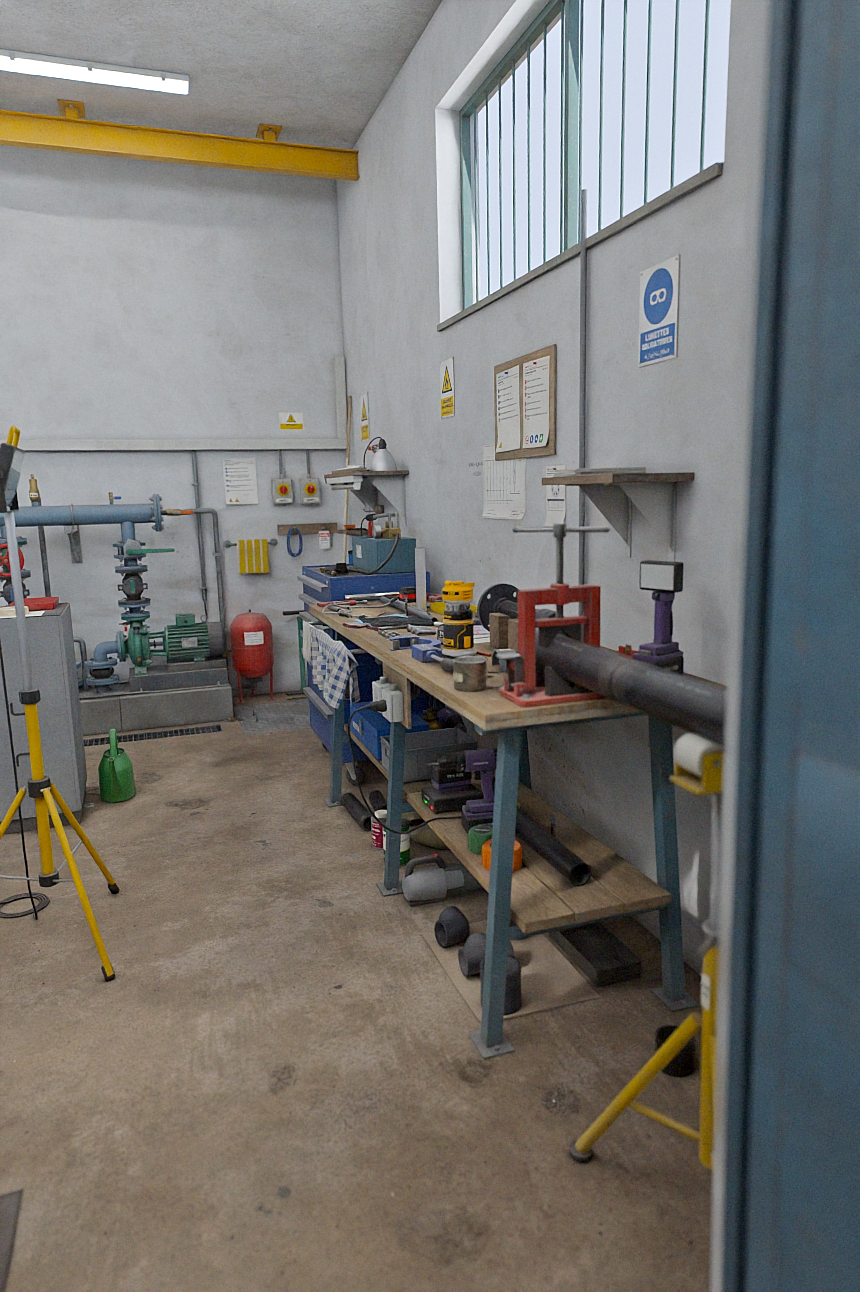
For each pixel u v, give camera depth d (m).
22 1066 2.062
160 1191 1.682
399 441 4.613
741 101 1.944
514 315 3.138
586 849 2.396
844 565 0.681
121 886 2.987
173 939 2.620
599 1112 1.856
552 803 3.162
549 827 2.556
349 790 3.878
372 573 3.850
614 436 2.553
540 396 2.961
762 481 0.813
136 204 5.110
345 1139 1.798
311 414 5.626
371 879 2.984
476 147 3.672
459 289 3.882
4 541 4.737
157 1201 1.659
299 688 5.887
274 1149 1.777
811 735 0.730
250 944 2.577
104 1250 1.559
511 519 3.260
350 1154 1.758
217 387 5.412
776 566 0.752
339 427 5.639
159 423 5.335
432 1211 1.617
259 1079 1.987
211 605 5.609
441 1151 1.759
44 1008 2.290
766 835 0.794
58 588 5.295
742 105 1.942
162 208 5.158
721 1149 1.050
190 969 2.452
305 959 2.486
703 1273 1.483
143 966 2.476
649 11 2.448
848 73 0.645
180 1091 1.957
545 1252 1.527
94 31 3.739
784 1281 0.828
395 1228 1.583
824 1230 0.770
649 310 2.328
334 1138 1.802
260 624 5.472
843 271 0.661
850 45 0.642
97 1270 1.520
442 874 2.796
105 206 5.060
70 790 3.531
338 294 5.564
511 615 2.556
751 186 0.868
